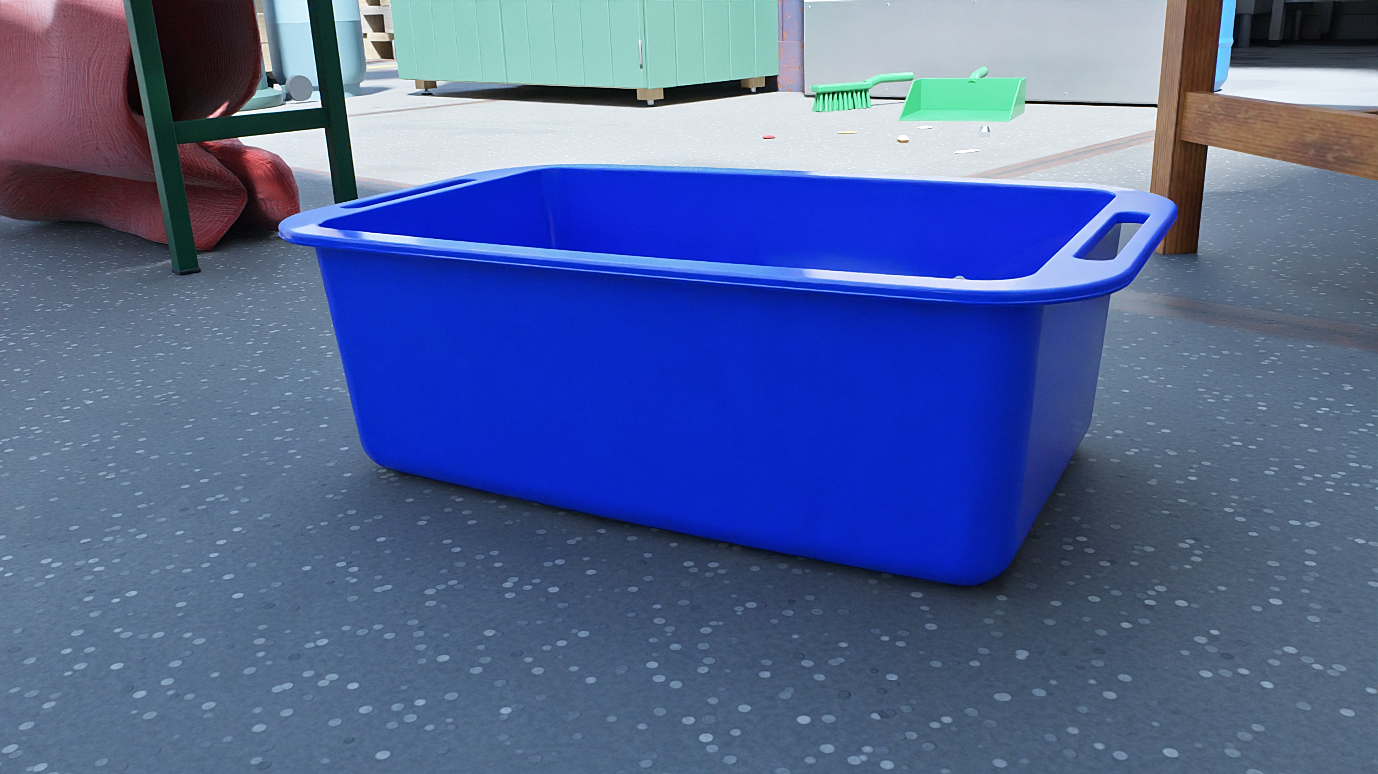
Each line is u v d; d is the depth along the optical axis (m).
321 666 0.501
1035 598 0.534
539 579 0.569
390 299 0.632
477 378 0.620
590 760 0.432
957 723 0.446
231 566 0.595
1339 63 3.618
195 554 0.609
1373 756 0.418
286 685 0.488
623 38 2.951
